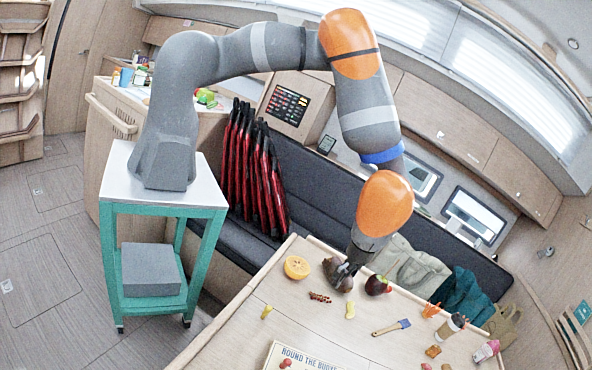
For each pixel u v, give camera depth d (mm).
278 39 463
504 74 706
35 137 1177
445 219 1558
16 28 700
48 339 479
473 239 1482
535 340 534
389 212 450
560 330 376
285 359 345
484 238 1441
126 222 977
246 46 478
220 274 1135
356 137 466
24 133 1017
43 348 425
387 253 997
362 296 667
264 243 1148
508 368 592
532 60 562
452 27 755
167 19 1890
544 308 602
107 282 595
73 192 1289
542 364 371
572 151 569
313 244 833
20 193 929
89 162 1049
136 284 753
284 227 1167
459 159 1243
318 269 713
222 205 683
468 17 674
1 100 741
